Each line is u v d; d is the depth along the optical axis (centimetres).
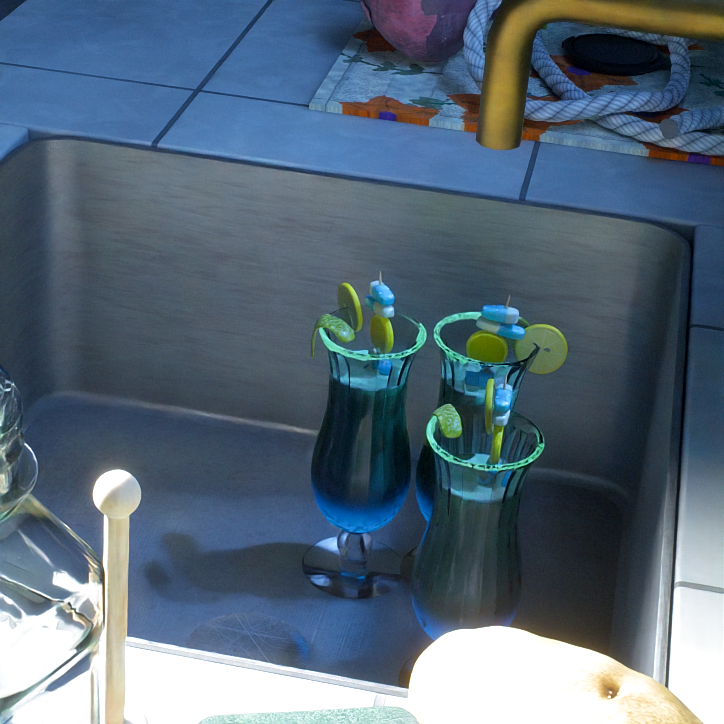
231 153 90.6
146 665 54.2
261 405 97.0
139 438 95.9
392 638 82.1
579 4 61.6
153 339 96.3
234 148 91.2
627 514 92.6
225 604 83.5
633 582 80.8
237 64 102.4
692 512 63.9
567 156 93.5
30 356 96.1
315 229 90.9
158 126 93.1
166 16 109.2
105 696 47.2
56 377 98.3
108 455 94.2
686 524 63.2
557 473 95.2
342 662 80.3
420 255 90.5
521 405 93.7
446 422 72.5
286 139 92.8
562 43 106.8
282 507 91.0
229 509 90.5
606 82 103.0
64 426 96.5
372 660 80.6
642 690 45.7
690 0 61.0
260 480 93.1
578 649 47.6
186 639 81.0
